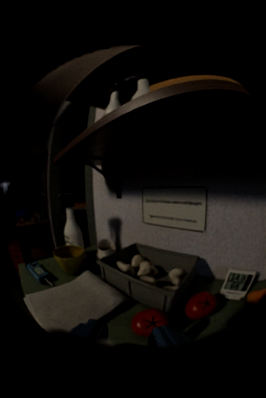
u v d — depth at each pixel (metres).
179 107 0.133
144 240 0.450
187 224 0.344
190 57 0.123
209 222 0.304
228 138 0.204
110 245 0.423
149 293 0.220
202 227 0.316
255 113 0.073
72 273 0.335
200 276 0.315
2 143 1.202
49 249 1.576
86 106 1.450
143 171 0.424
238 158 0.234
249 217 0.229
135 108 0.144
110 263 0.344
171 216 0.374
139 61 0.206
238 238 0.250
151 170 0.404
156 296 0.210
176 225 0.366
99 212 0.610
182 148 0.330
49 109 1.188
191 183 0.328
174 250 0.377
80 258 0.343
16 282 0.846
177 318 0.178
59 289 0.228
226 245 0.273
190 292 0.256
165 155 0.367
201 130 0.198
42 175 1.694
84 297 0.224
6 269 0.949
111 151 0.354
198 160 0.306
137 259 0.372
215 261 0.293
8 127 0.878
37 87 0.500
